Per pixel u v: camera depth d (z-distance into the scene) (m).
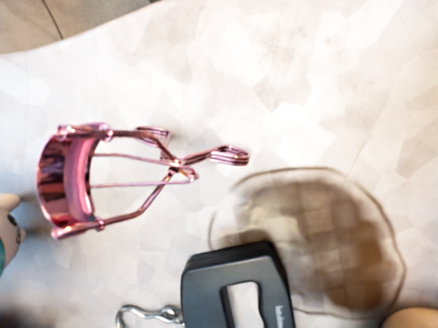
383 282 0.170
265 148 0.159
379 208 0.158
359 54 0.140
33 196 0.189
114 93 0.162
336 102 0.147
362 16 0.135
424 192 0.153
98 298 0.205
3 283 0.211
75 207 0.078
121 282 0.198
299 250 0.172
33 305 0.214
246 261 0.158
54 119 0.172
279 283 0.158
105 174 0.177
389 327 0.163
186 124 0.161
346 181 0.157
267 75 0.149
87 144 0.073
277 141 0.157
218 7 0.143
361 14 0.135
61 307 0.212
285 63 0.146
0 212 0.160
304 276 0.176
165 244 0.184
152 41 0.152
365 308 0.176
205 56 0.150
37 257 0.203
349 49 0.140
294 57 0.144
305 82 0.147
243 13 0.142
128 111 0.164
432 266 0.163
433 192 0.152
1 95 0.173
